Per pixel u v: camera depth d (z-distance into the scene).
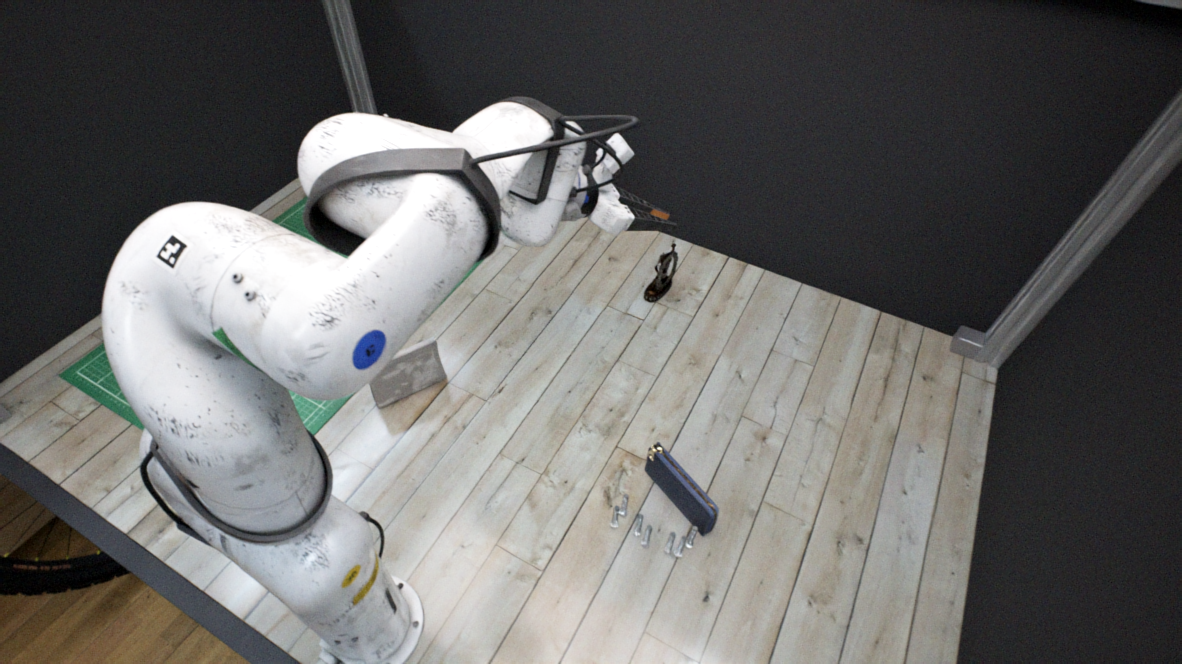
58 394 1.009
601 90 1.136
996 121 0.857
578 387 1.034
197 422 0.386
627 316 1.139
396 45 1.310
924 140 0.919
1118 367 0.693
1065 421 0.759
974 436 0.983
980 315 1.063
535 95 1.217
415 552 0.850
